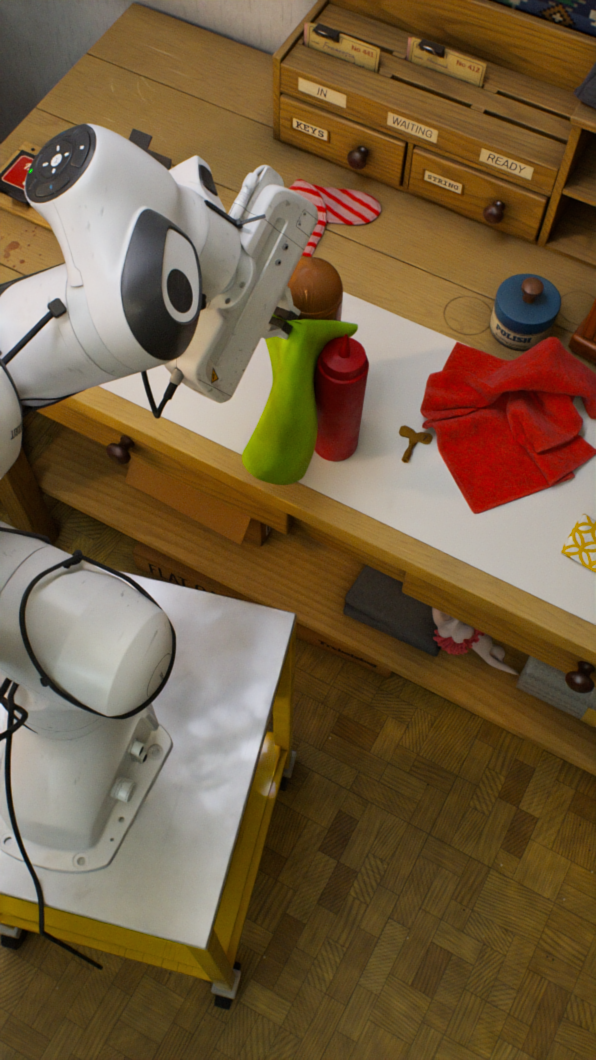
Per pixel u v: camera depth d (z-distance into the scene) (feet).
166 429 4.210
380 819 5.950
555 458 4.095
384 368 4.340
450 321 4.454
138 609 2.706
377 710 6.235
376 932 5.680
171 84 5.093
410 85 4.513
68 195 2.485
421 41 4.451
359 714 6.224
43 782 3.429
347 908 5.735
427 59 4.519
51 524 6.561
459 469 4.108
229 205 4.744
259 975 5.583
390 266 4.587
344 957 5.624
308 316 3.648
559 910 5.732
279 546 6.025
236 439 4.185
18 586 2.679
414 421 4.224
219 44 5.220
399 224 4.695
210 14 5.210
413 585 4.242
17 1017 5.491
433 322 4.451
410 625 5.631
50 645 2.637
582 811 5.971
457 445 4.157
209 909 3.540
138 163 2.588
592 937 5.670
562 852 5.870
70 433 6.364
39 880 3.581
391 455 4.153
